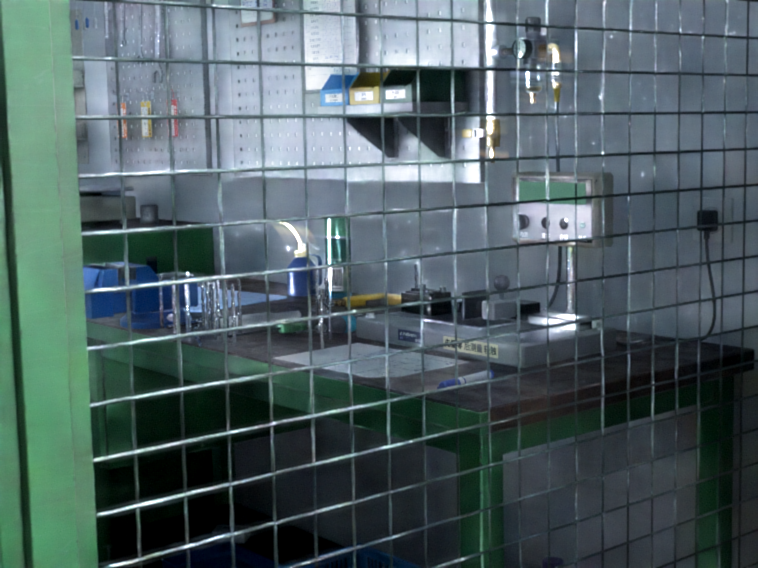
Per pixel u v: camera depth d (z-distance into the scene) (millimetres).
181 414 1348
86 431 1261
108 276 2507
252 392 2293
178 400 2902
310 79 3096
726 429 2211
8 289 1195
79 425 1256
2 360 1197
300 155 3209
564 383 1936
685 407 2145
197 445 2947
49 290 1209
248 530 1415
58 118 1213
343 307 2841
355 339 2393
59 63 1209
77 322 1245
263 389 2263
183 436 1351
